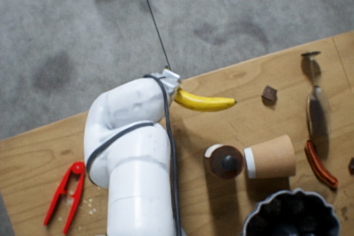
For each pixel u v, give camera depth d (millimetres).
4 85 1714
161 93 527
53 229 818
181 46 1751
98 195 827
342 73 864
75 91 1722
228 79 854
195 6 1768
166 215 377
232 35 1763
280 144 763
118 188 391
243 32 1765
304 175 844
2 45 1728
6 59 1723
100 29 1747
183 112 846
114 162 424
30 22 1740
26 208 820
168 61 1745
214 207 833
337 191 844
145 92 493
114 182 403
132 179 392
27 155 829
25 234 815
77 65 1731
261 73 858
